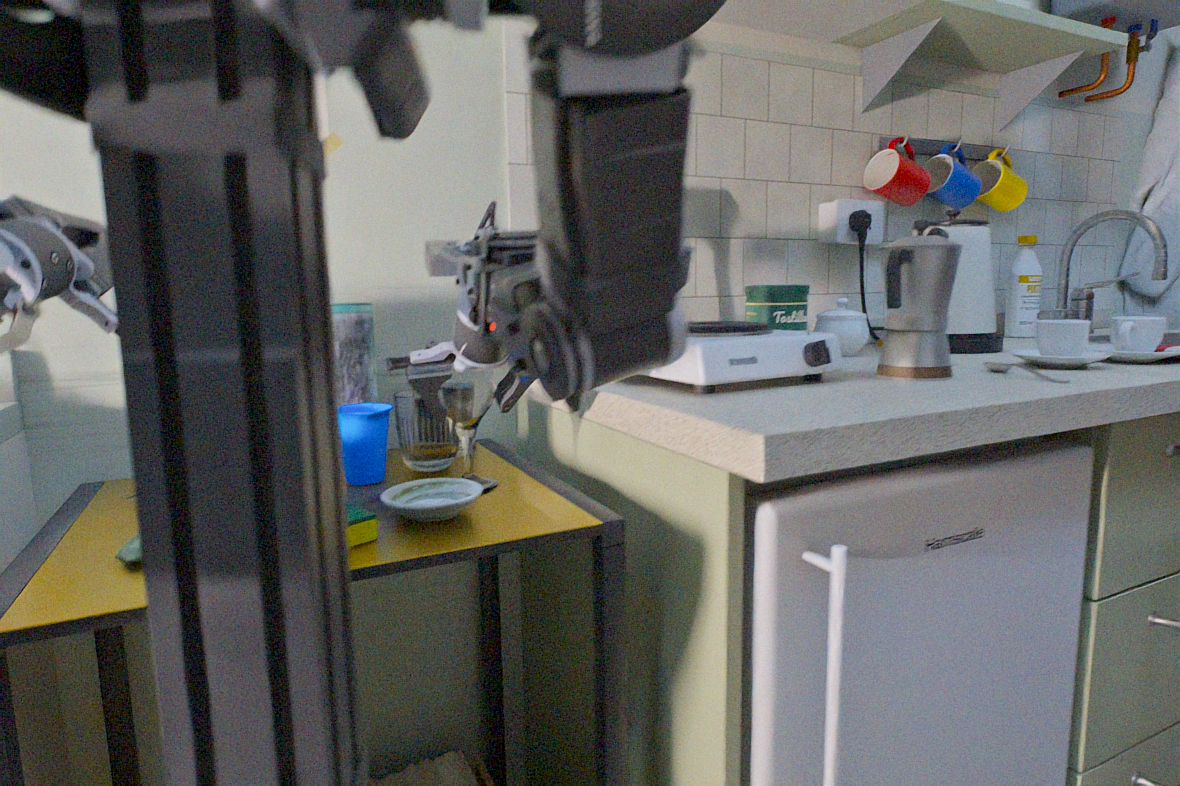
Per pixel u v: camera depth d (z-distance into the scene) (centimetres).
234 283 25.0
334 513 30.4
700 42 114.2
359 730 33.7
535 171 34.7
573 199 32.9
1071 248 150.0
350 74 22.5
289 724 28.3
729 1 106.9
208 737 28.0
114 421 84.8
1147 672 92.1
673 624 69.5
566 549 93.0
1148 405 79.4
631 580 76.9
